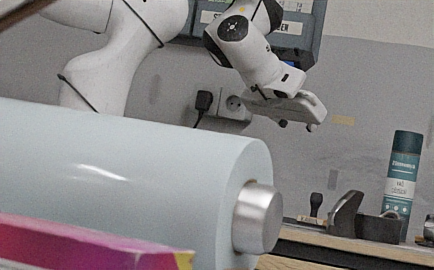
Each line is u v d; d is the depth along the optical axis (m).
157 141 1.180
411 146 2.459
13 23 0.811
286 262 2.172
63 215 1.187
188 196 1.135
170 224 1.140
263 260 2.188
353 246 2.106
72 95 1.823
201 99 2.801
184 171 1.147
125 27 1.831
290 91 2.378
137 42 1.836
